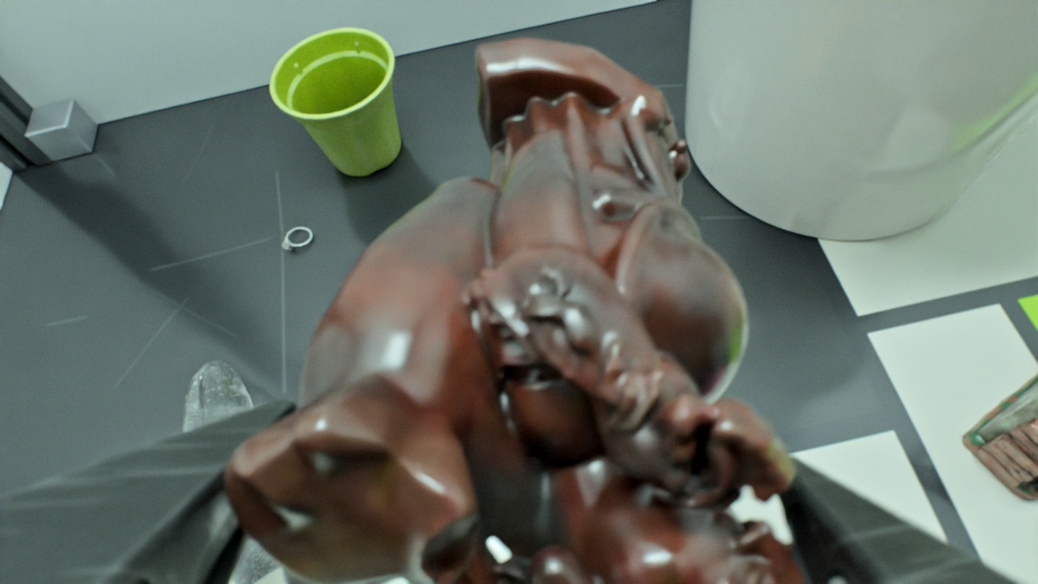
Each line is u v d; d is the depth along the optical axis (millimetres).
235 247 489
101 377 444
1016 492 338
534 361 91
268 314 455
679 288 112
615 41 559
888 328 398
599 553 91
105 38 512
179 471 79
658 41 554
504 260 100
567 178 113
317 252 478
